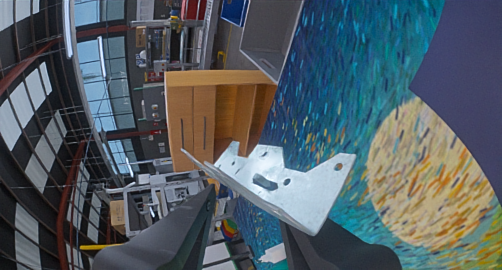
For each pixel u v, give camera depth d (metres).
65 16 1.658
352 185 0.278
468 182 0.103
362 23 0.222
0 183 1.375
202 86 1.312
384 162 0.223
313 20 0.310
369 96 0.238
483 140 0.086
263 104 2.154
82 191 6.480
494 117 0.070
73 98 5.605
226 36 3.065
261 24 0.837
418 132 0.173
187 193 5.819
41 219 2.893
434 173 0.151
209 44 3.165
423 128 0.166
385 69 0.207
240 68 2.691
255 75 1.710
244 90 1.751
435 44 0.130
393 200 0.207
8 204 1.484
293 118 0.408
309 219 0.063
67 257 3.418
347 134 0.284
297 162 0.410
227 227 2.110
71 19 2.811
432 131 0.155
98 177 8.623
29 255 1.501
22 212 2.028
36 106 3.463
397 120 0.201
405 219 0.185
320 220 0.059
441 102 0.138
